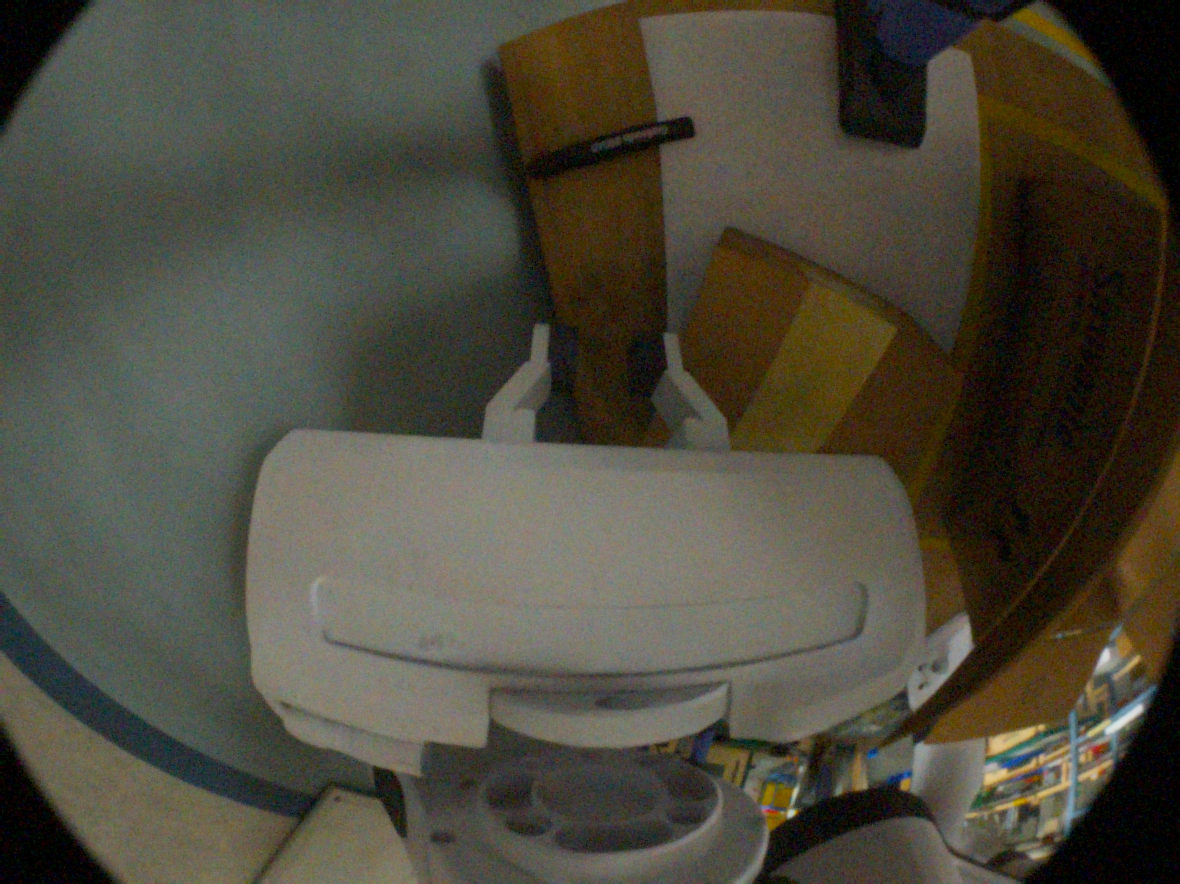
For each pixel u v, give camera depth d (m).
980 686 0.061
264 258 0.113
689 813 0.053
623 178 0.213
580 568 0.076
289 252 0.123
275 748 0.107
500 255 0.258
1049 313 0.085
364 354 0.170
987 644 0.098
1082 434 0.063
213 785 0.066
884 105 0.097
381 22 0.114
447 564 0.074
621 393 0.317
